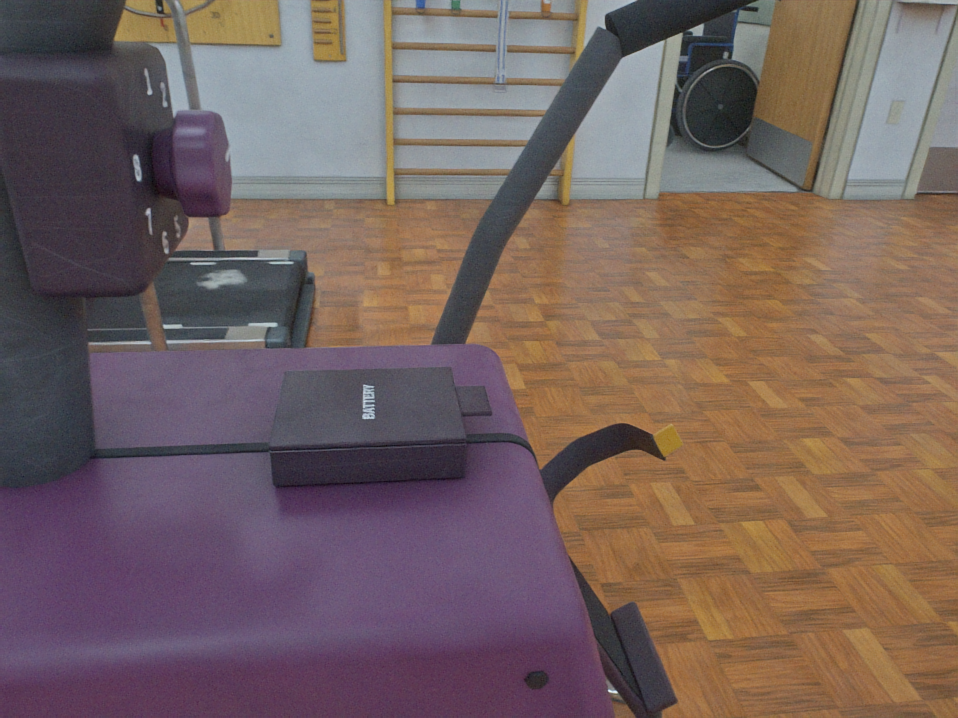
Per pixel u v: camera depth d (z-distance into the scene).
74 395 0.346
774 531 1.575
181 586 0.296
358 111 3.631
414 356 0.483
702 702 1.191
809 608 1.382
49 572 0.300
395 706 0.295
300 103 3.581
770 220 3.723
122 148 0.273
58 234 0.279
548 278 2.880
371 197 3.819
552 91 3.703
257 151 3.657
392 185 3.680
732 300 2.743
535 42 3.589
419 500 0.350
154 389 0.433
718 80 5.044
